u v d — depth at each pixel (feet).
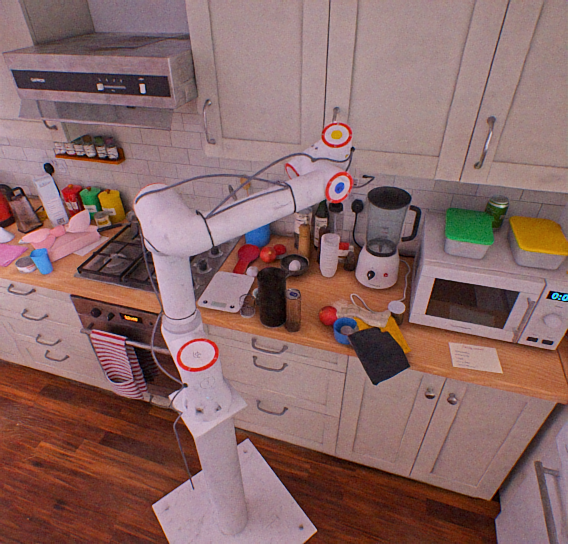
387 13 3.316
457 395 4.504
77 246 6.105
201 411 3.824
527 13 3.019
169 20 4.919
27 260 5.771
